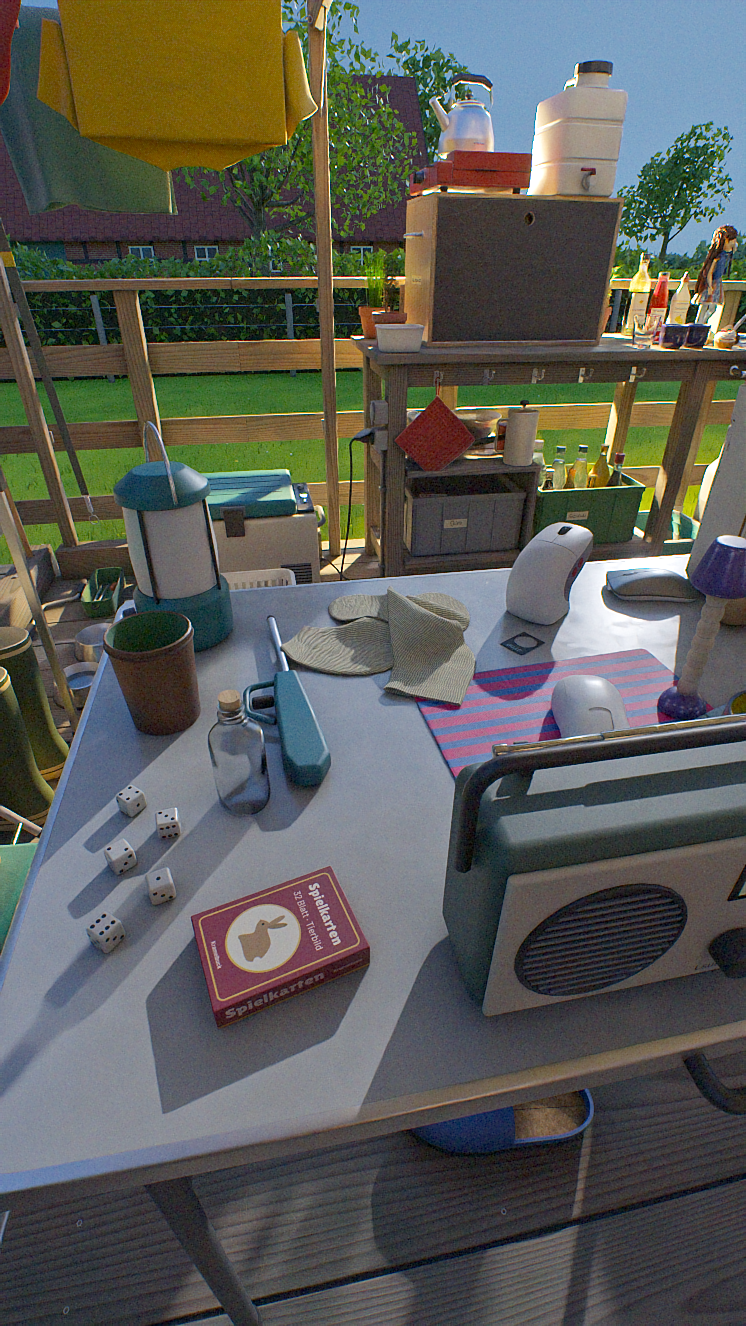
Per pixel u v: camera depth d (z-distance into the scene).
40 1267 0.749
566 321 1.957
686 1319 0.712
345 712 0.568
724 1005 0.344
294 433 2.436
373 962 0.366
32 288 1.950
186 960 0.367
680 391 2.072
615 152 1.718
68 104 1.485
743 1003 0.345
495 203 1.745
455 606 0.734
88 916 0.391
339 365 2.330
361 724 0.554
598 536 2.291
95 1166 0.281
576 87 1.629
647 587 0.747
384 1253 0.766
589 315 1.960
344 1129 0.297
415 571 2.458
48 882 0.412
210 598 0.633
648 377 1.983
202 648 0.650
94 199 1.780
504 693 0.591
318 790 0.485
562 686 0.550
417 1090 0.309
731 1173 0.833
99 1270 0.748
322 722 0.556
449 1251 0.768
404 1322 0.712
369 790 0.485
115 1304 0.723
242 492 2.024
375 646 0.657
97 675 0.616
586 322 1.970
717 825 0.285
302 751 0.491
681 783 0.304
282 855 0.432
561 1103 0.885
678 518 2.692
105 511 2.464
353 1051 0.325
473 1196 0.815
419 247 1.894
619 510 2.247
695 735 0.275
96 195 1.773
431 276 1.818
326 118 1.798
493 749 0.304
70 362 2.159
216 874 0.418
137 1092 0.307
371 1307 0.723
